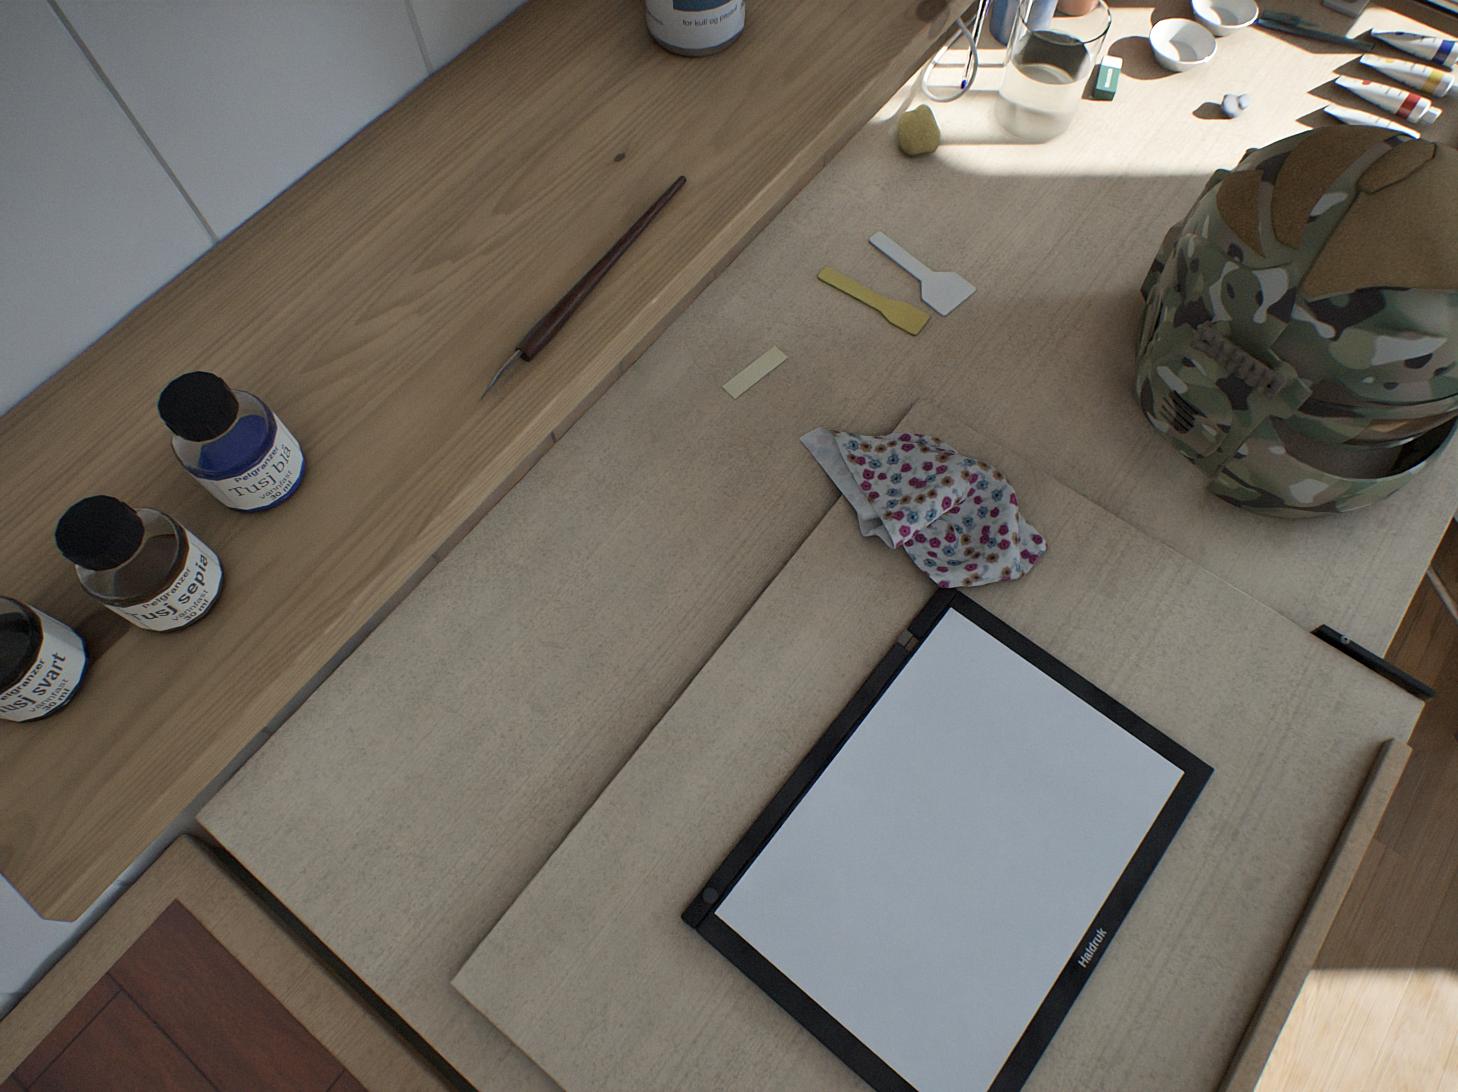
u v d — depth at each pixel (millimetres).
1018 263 976
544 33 568
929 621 786
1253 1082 639
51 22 384
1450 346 700
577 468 878
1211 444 808
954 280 964
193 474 400
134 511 371
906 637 781
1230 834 720
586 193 514
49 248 433
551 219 506
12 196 408
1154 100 1075
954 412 901
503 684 792
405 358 469
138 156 443
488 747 770
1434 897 1407
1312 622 809
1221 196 761
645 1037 665
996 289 962
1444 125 1057
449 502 435
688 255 495
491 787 756
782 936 685
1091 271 971
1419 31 1123
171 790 382
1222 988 675
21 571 422
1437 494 861
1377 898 1408
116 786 381
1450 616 1595
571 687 790
